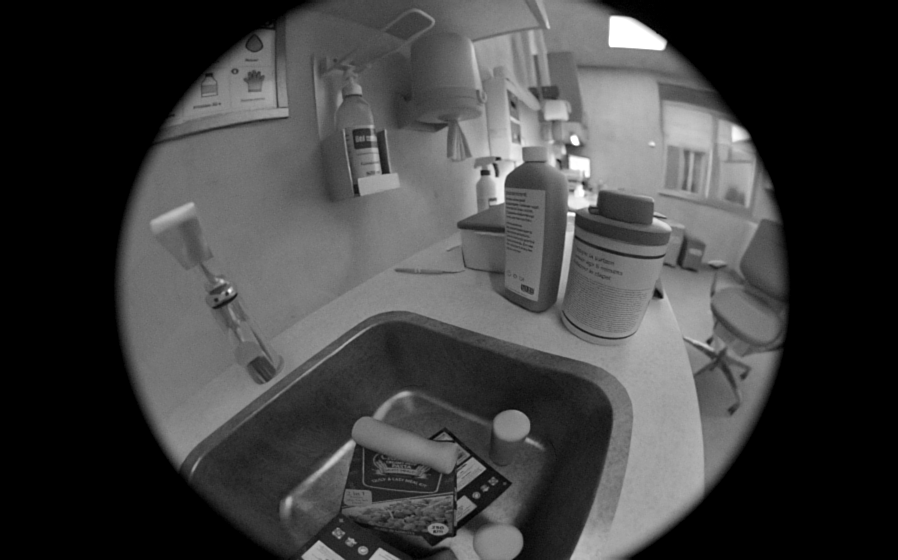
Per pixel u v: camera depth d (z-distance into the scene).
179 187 0.141
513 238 0.301
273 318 0.312
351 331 0.321
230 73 0.122
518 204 0.270
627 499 0.089
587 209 0.246
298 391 0.234
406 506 0.164
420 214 0.576
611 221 0.190
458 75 0.321
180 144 0.120
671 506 0.067
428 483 0.190
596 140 2.222
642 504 0.080
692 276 1.896
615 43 0.969
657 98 1.420
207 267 0.124
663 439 0.122
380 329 0.339
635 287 0.196
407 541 0.157
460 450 0.256
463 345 0.290
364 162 0.316
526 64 0.910
